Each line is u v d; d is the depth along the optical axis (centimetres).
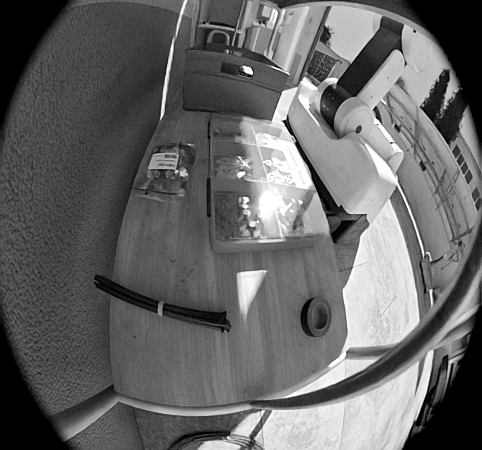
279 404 8.1
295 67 192.2
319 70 345.7
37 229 5.7
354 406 25.8
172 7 24.2
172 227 22.4
